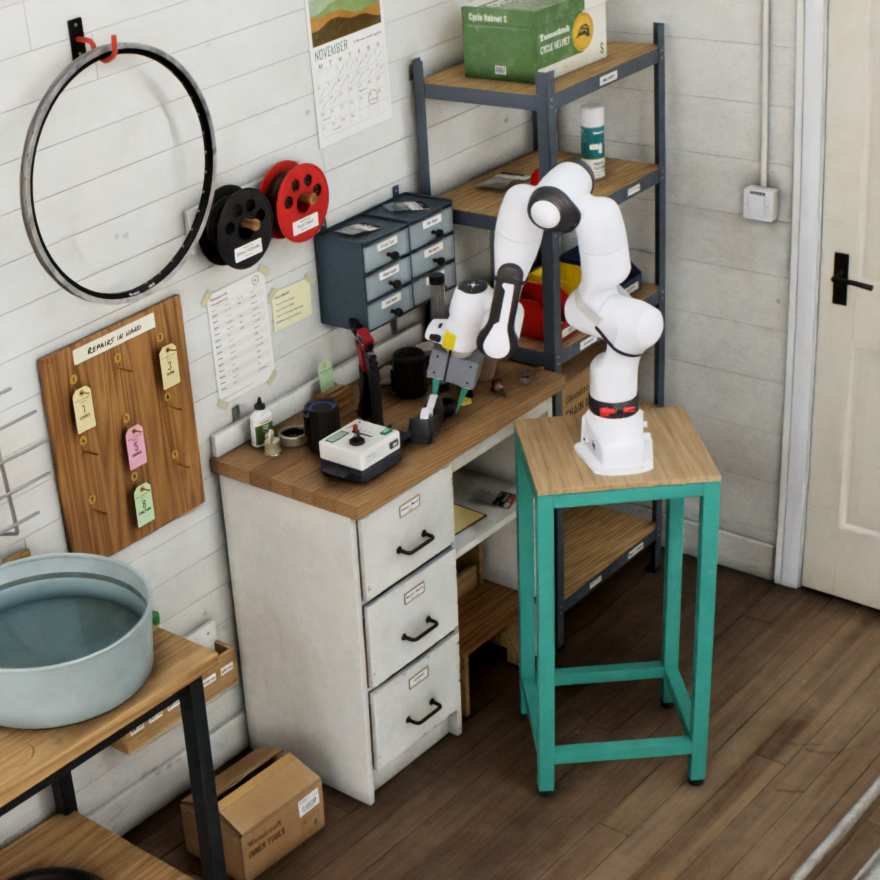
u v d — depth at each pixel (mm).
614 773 4227
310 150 4142
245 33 3885
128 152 3735
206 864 3674
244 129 3965
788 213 4388
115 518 3987
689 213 4630
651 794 4128
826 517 4681
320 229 4240
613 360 3755
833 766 4097
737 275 4592
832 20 4064
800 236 4373
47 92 3435
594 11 4204
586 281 3705
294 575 4130
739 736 4273
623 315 3687
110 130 3682
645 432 3959
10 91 3468
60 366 3741
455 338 3993
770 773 4118
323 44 4072
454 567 4212
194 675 3385
